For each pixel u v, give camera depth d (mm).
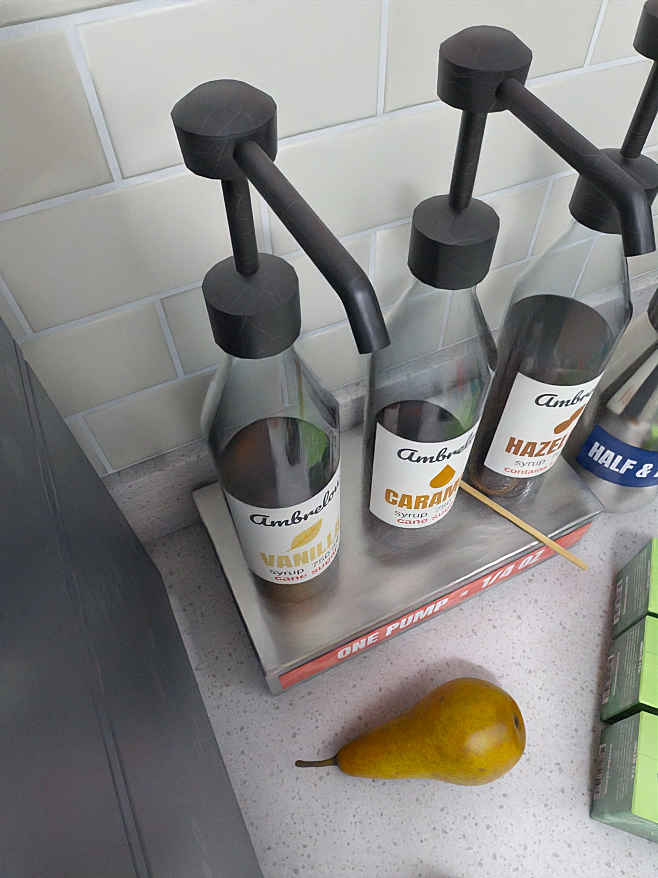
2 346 252
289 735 454
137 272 348
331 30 292
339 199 373
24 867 104
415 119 353
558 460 516
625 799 372
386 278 446
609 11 354
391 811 423
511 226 464
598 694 468
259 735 454
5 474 188
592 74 385
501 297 530
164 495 505
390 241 420
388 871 402
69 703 163
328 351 481
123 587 315
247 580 455
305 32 288
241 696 471
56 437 294
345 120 333
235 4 265
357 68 313
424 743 401
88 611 223
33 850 110
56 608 186
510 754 387
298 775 438
